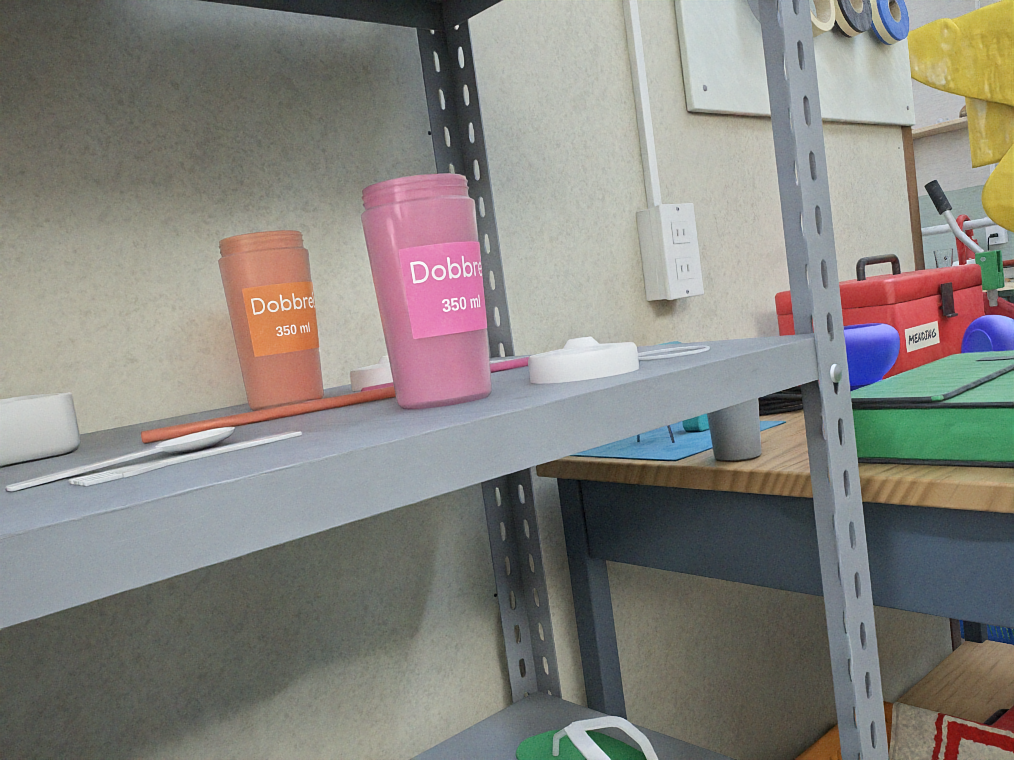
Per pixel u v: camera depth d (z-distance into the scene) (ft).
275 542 1.138
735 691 4.092
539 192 3.354
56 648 2.213
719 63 4.063
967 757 3.767
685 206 3.722
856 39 4.925
